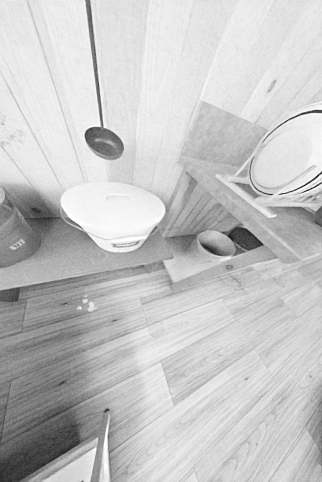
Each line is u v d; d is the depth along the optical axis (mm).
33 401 507
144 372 637
